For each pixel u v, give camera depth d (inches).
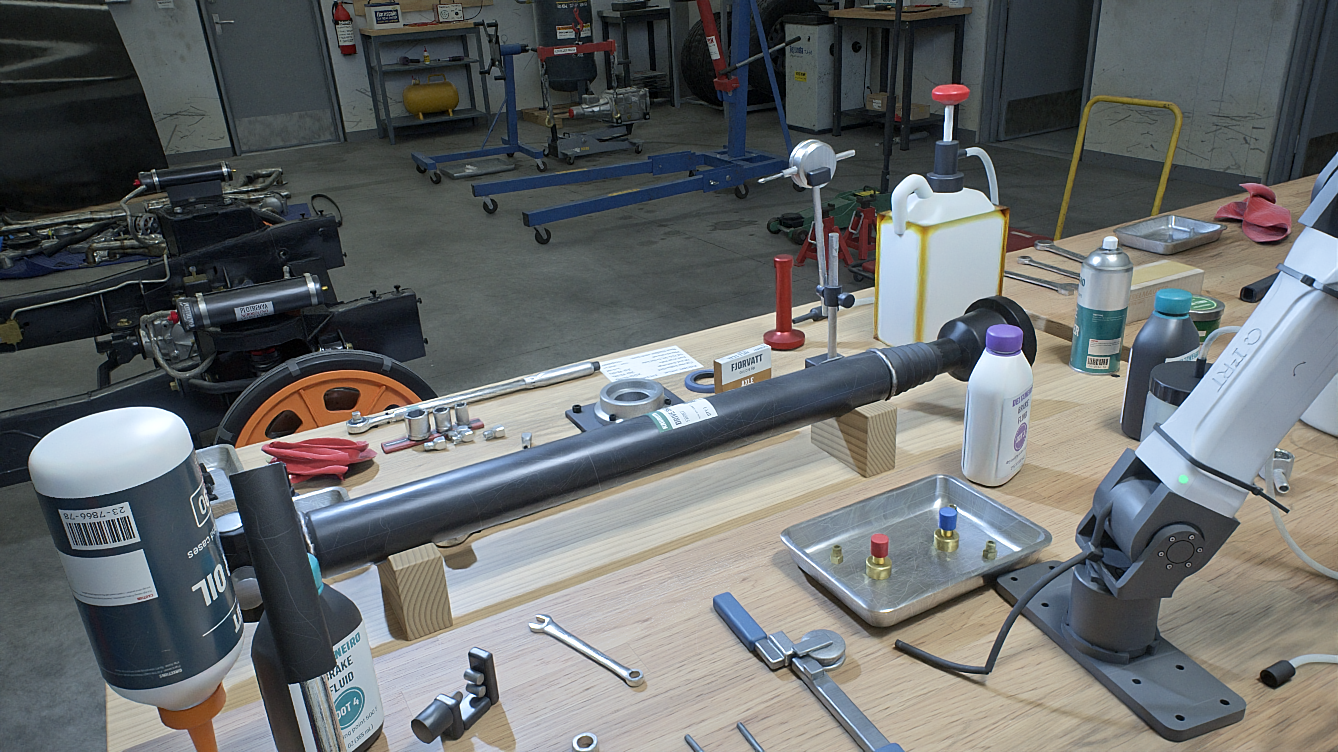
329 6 319.15
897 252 56.33
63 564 23.77
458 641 33.04
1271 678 29.37
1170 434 28.42
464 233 218.39
